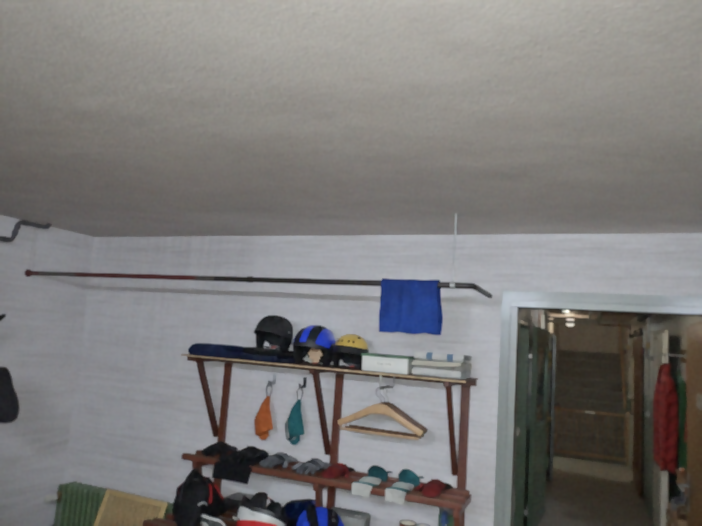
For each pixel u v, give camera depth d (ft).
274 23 3.451
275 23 3.450
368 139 5.361
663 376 13.389
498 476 8.963
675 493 15.092
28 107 5.140
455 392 9.409
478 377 9.299
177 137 5.683
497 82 4.022
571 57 3.610
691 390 10.804
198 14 3.410
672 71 3.698
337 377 10.163
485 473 9.053
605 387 35.348
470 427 9.240
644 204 6.983
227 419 11.018
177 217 9.944
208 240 11.780
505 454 8.981
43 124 5.571
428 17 3.274
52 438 12.108
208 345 10.199
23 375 11.453
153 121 5.277
